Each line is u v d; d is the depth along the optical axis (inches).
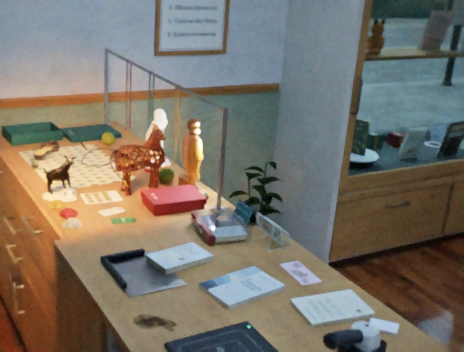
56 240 82.23
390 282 152.84
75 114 134.06
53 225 88.20
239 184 161.57
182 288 73.32
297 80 151.80
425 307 143.28
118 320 66.49
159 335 64.53
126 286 72.16
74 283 75.99
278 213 165.42
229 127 154.30
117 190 101.32
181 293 72.30
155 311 68.53
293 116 154.86
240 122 155.40
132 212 93.89
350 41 134.54
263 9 148.04
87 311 72.74
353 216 151.95
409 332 68.12
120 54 134.56
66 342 82.54
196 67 144.47
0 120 126.81
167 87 142.55
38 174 105.38
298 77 151.33
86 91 133.59
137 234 85.45
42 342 101.92
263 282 74.69
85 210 93.41
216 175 157.14
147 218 92.30
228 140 155.43
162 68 140.41
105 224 89.49
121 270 75.97
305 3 145.81
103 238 83.67
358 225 153.86
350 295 73.27
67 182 96.14
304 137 152.11
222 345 62.96
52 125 126.41
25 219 95.65
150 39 136.76
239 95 152.66
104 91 131.84
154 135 98.98
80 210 93.29
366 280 152.95
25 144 118.99
